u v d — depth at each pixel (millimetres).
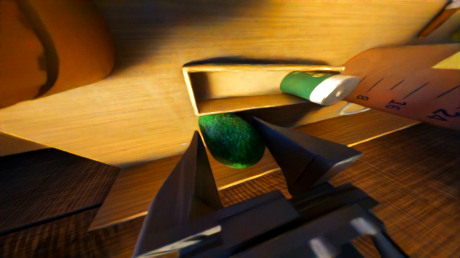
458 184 147
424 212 124
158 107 110
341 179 161
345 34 107
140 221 131
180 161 66
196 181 55
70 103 85
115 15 59
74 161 219
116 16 59
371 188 148
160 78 90
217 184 145
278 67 75
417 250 102
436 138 219
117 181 156
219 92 113
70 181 182
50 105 82
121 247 114
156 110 112
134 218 134
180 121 133
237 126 98
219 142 95
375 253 102
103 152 136
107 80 80
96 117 99
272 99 120
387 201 135
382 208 130
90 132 109
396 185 150
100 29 54
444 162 174
